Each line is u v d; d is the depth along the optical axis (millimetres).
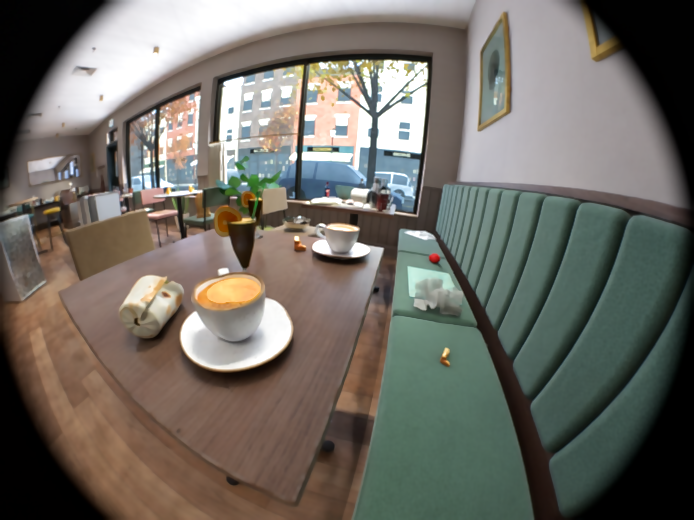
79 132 3427
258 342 251
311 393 202
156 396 154
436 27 1628
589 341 251
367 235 2822
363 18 1722
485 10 911
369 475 306
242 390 192
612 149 296
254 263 495
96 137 3866
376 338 1355
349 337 292
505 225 722
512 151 964
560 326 350
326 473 581
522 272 587
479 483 254
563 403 262
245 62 2321
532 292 495
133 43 1291
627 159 248
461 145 2098
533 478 264
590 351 241
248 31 1886
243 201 614
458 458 318
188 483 421
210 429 143
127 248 694
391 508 235
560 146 547
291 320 316
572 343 308
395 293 1027
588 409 195
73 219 2607
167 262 449
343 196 1876
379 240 2803
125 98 2802
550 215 442
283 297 372
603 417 154
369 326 1468
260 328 279
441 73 1871
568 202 370
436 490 259
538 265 485
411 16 1555
